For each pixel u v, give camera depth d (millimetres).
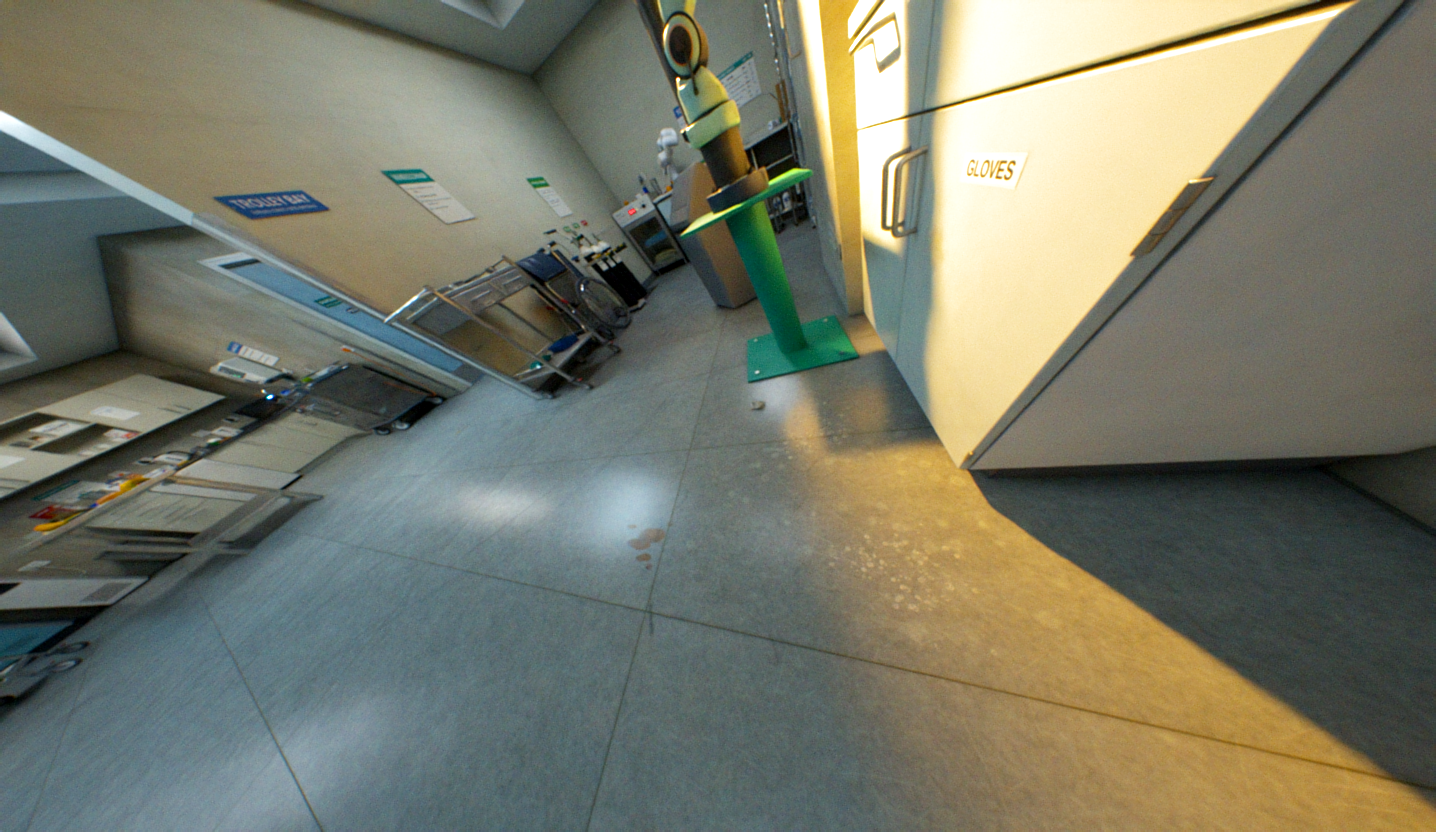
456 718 631
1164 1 132
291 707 859
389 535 1454
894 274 601
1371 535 342
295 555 1800
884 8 378
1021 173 231
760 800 383
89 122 870
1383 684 281
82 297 2345
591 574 766
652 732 479
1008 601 423
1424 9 91
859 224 866
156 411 3322
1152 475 459
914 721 379
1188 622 350
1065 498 482
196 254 2222
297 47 1313
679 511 800
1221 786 278
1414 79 103
